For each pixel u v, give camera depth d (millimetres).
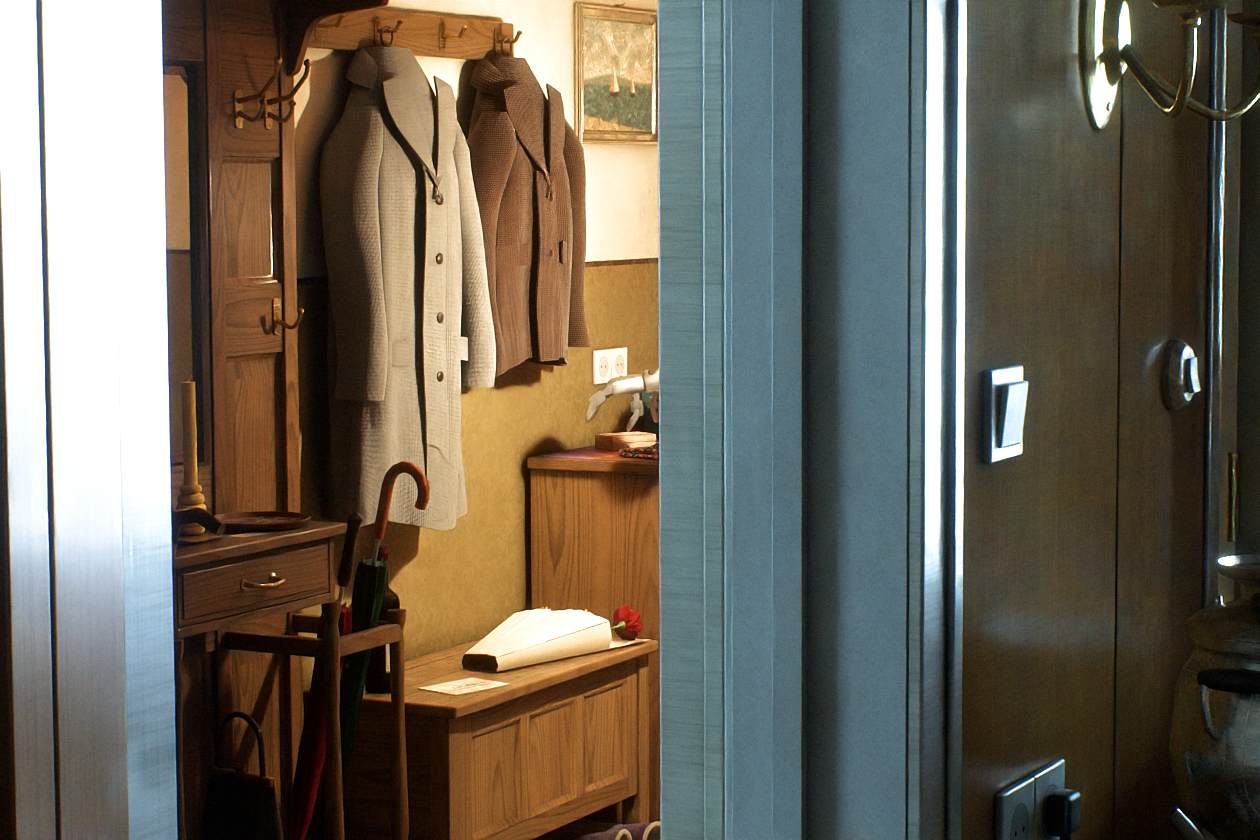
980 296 2304
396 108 5552
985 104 2297
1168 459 2819
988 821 2369
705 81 2434
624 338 6813
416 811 5458
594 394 6155
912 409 2208
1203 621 2443
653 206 6928
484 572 6240
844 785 2263
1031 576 2447
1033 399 2434
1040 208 2432
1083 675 2592
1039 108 2420
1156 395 2772
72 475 1170
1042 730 2490
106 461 1190
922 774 2231
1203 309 2915
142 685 1304
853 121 2211
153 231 1298
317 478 5621
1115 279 2636
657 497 6213
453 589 6121
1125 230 2659
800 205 2227
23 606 1144
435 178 5629
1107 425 2630
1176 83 2795
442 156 5664
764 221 2256
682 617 2498
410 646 5967
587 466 6277
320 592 5097
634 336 6861
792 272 2235
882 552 2230
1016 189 2374
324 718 5239
